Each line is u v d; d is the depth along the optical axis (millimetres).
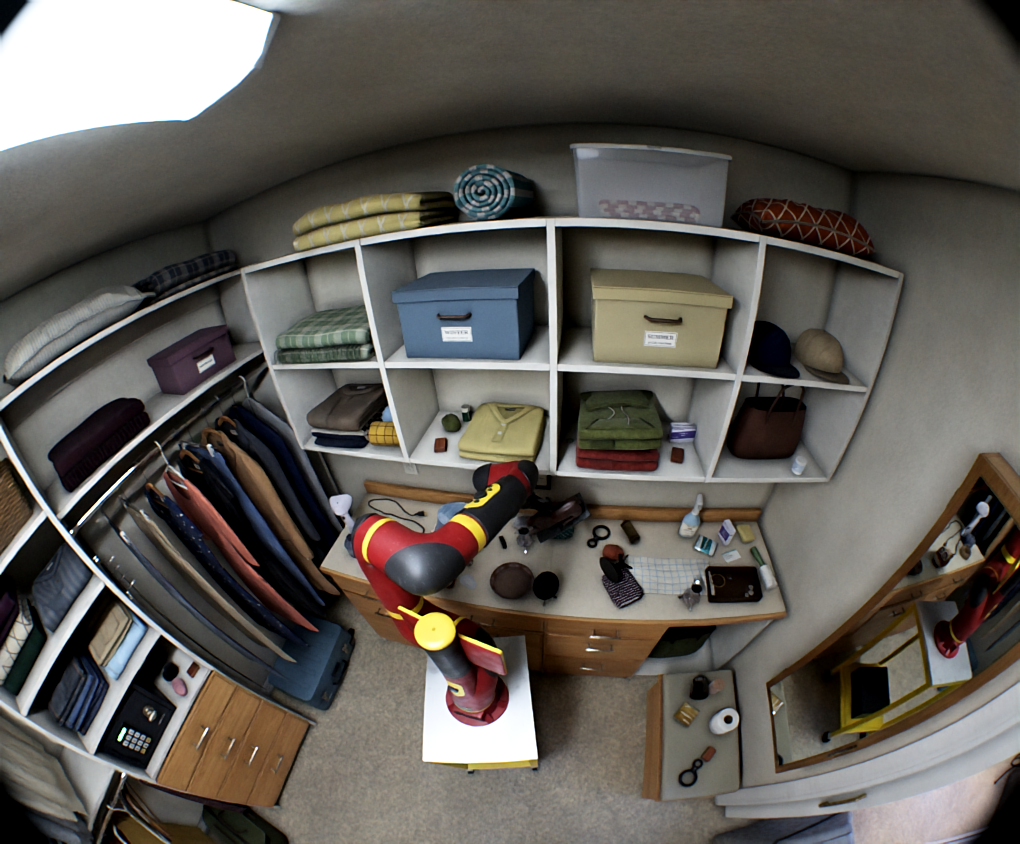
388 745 1292
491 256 1071
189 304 1124
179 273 842
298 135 553
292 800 879
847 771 324
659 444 982
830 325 891
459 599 1261
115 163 235
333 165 958
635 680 1575
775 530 1250
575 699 1528
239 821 566
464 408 1321
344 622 1964
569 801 1024
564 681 1630
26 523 286
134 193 395
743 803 662
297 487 1402
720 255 864
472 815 975
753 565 1221
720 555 1302
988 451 269
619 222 680
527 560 1408
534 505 1115
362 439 1239
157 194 488
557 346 878
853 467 791
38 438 458
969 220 240
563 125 808
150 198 484
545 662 1510
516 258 1061
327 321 1081
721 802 800
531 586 1282
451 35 288
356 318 1060
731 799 749
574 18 252
